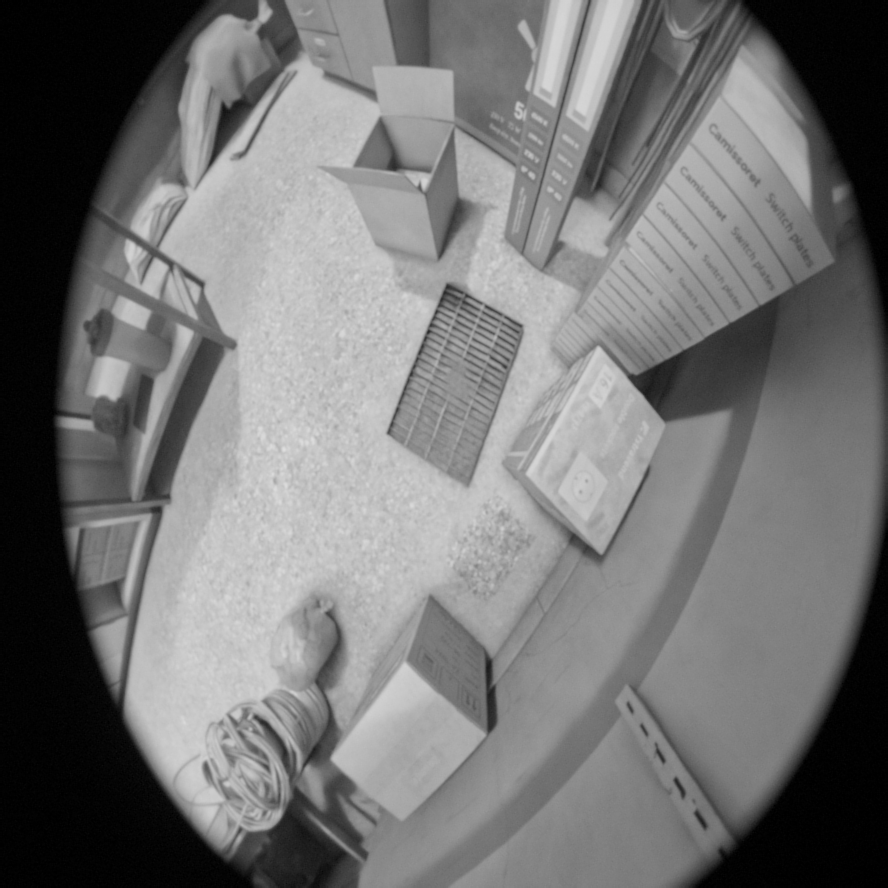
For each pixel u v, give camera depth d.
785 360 0.303
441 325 0.850
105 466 0.568
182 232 0.942
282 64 1.073
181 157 0.909
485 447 0.810
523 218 0.748
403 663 0.474
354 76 0.878
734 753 0.136
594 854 0.174
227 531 0.784
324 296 0.868
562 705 0.404
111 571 0.567
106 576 0.542
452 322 0.830
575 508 0.423
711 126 0.170
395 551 0.780
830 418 0.189
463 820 0.364
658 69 0.462
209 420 0.828
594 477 0.428
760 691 0.149
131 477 0.604
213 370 0.849
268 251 0.898
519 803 0.314
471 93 0.780
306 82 1.026
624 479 0.426
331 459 0.810
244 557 0.775
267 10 0.722
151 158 0.780
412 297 0.861
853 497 0.131
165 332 0.660
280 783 0.416
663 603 0.351
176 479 0.804
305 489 0.800
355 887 0.444
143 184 0.809
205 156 0.905
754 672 0.166
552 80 0.404
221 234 0.922
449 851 0.320
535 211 0.698
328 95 0.999
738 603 0.230
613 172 0.819
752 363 0.390
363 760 0.440
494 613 0.759
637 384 0.825
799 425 0.239
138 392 0.634
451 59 0.712
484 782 0.409
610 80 0.335
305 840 0.599
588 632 0.475
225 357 0.854
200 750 0.661
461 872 0.268
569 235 0.882
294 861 0.502
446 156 0.663
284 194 0.928
